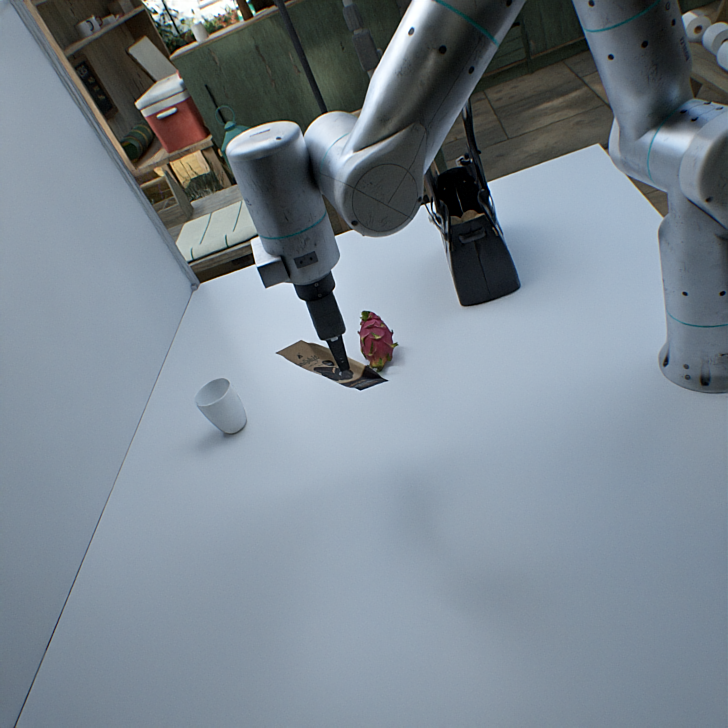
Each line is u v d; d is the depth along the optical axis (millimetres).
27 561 1098
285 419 1322
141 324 1668
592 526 875
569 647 766
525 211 1606
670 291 923
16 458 1140
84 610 1120
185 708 898
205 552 1116
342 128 745
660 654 723
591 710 706
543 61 4639
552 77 4447
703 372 970
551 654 767
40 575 1117
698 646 715
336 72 3154
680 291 902
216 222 2437
